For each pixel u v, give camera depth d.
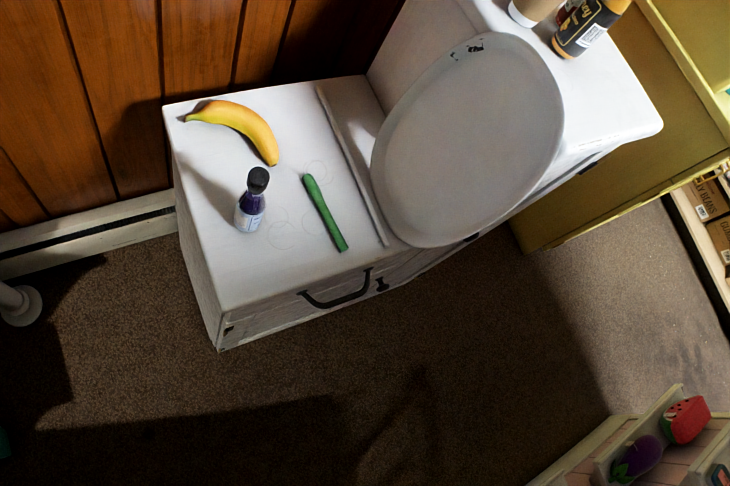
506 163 0.540
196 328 1.226
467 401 1.417
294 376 1.271
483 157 0.566
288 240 0.662
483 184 0.575
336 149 0.746
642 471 1.032
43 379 1.038
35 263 1.030
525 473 1.390
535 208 1.593
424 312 1.480
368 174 0.749
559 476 1.101
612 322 1.757
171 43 0.683
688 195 2.110
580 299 1.736
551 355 1.592
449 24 0.599
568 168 0.697
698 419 1.123
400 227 0.711
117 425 1.065
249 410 1.195
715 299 2.050
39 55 0.576
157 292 1.223
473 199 0.594
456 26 0.588
